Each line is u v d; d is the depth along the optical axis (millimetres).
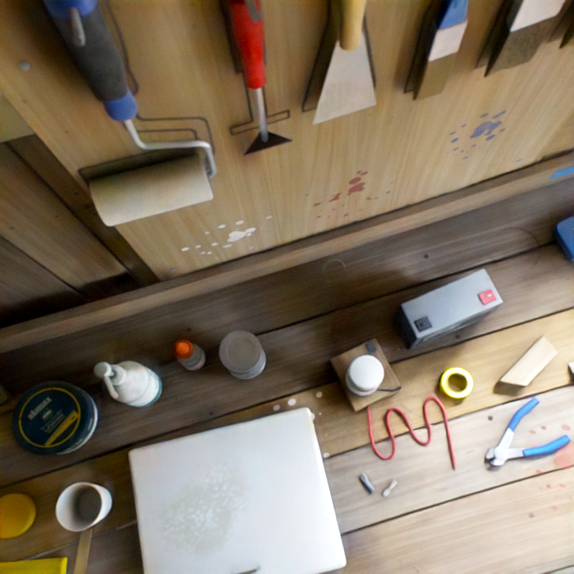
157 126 571
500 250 1027
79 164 593
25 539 949
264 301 1025
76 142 561
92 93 508
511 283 1013
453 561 914
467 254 1028
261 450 940
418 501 935
